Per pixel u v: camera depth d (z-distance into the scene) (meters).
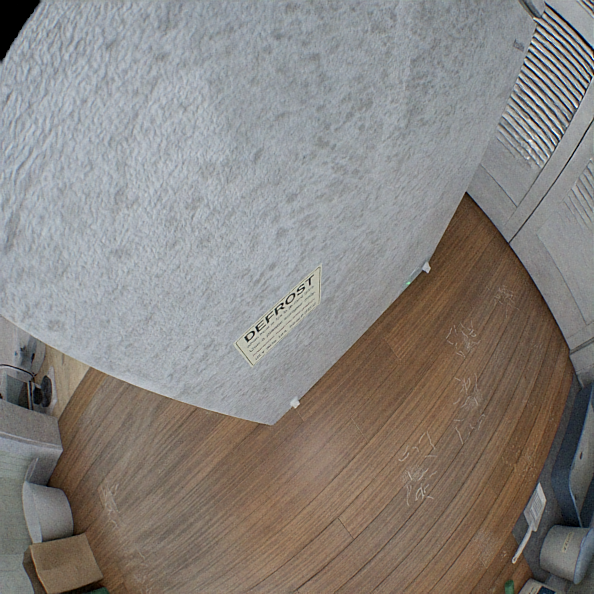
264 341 0.265
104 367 0.111
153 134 0.063
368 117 0.137
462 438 0.689
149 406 0.726
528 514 0.559
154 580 0.550
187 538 0.610
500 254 0.880
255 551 0.611
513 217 0.791
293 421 0.718
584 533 0.337
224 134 0.086
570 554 0.349
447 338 0.780
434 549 0.596
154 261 0.102
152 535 0.601
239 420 0.719
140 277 0.100
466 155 0.324
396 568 0.588
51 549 0.321
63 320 0.070
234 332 0.208
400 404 0.730
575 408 0.648
